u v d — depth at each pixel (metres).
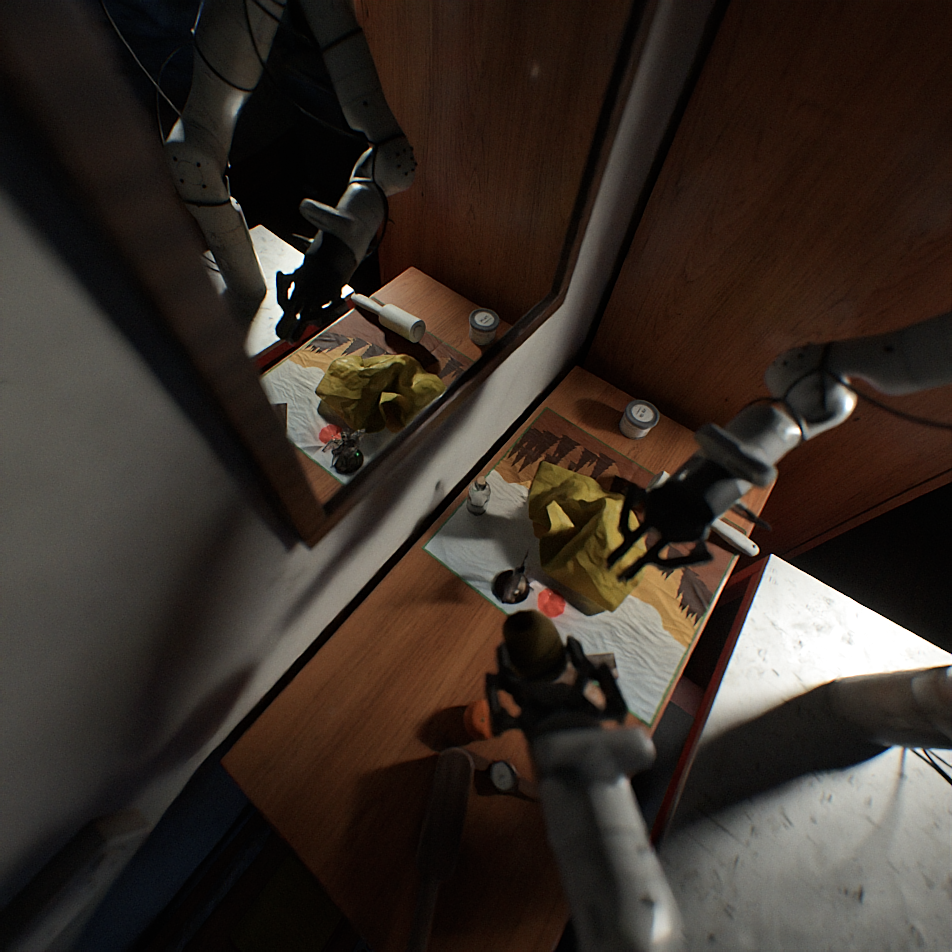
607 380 1.118
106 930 0.737
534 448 0.936
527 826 0.626
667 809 0.666
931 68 0.539
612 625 0.765
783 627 0.783
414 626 0.751
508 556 0.818
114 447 0.272
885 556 1.901
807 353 0.545
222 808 0.866
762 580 0.823
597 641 0.751
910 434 0.786
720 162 0.696
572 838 0.339
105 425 0.260
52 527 0.271
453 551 0.818
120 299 0.230
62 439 0.246
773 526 1.097
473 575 0.798
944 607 1.803
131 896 0.740
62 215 0.196
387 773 0.649
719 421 0.996
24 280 0.198
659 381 1.024
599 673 0.491
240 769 0.644
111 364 0.244
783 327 0.792
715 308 0.841
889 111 0.574
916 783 0.683
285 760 0.651
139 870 0.703
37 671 0.325
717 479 0.526
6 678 0.308
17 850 0.430
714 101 0.657
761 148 0.659
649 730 0.690
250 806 1.031
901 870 0.634
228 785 0.817
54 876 0.480
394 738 0.670
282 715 0.679
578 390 1.021
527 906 0.587
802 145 0.633
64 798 0.440
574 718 0.410
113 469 0.280
